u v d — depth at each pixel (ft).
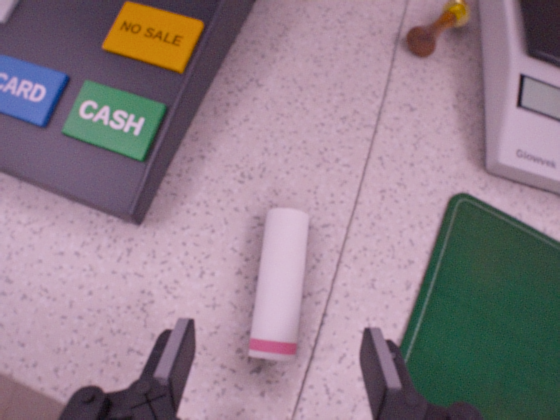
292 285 0.619
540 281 0.735
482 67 0.938
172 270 0.685
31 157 0.651
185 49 0.677
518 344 0.685
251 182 0.760
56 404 2.597
